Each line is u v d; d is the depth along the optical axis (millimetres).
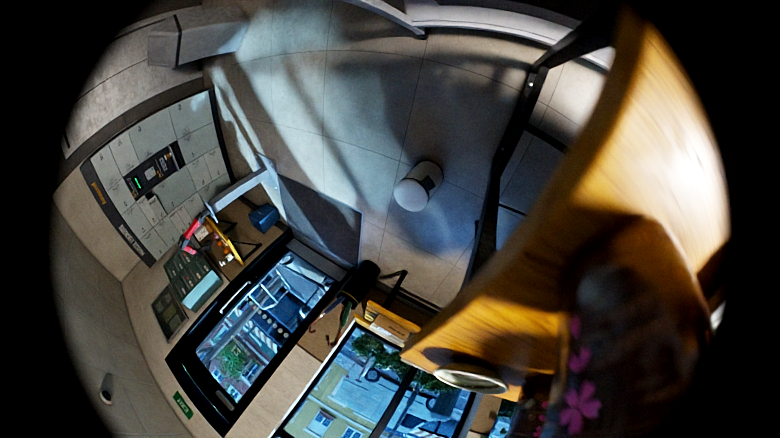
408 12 418
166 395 727
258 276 2044
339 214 1723
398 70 773
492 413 1293
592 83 370
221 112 1613
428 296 1885
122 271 1150
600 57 209
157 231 1460
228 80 1232
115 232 977
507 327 125
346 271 2317
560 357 51
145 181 1104
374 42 702
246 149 1820
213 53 758
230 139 1866
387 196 1350
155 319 1157
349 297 1673
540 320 104
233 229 2224
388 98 901
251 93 1246
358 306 1915
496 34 464
